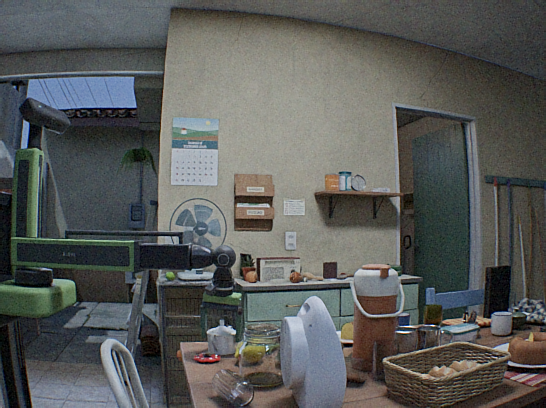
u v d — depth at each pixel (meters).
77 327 4.640
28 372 2.851
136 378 1.134
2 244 1.399
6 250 1.400
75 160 6.546
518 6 2.347
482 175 3.301
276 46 2.914
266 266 2.537
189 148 2.733
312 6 2.768
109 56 3.347
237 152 2.812
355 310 1.148
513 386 0.835
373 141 3.054
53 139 6.461
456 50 3.297
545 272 3.416
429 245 3.905
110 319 5.273
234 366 1.170
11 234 1.395
